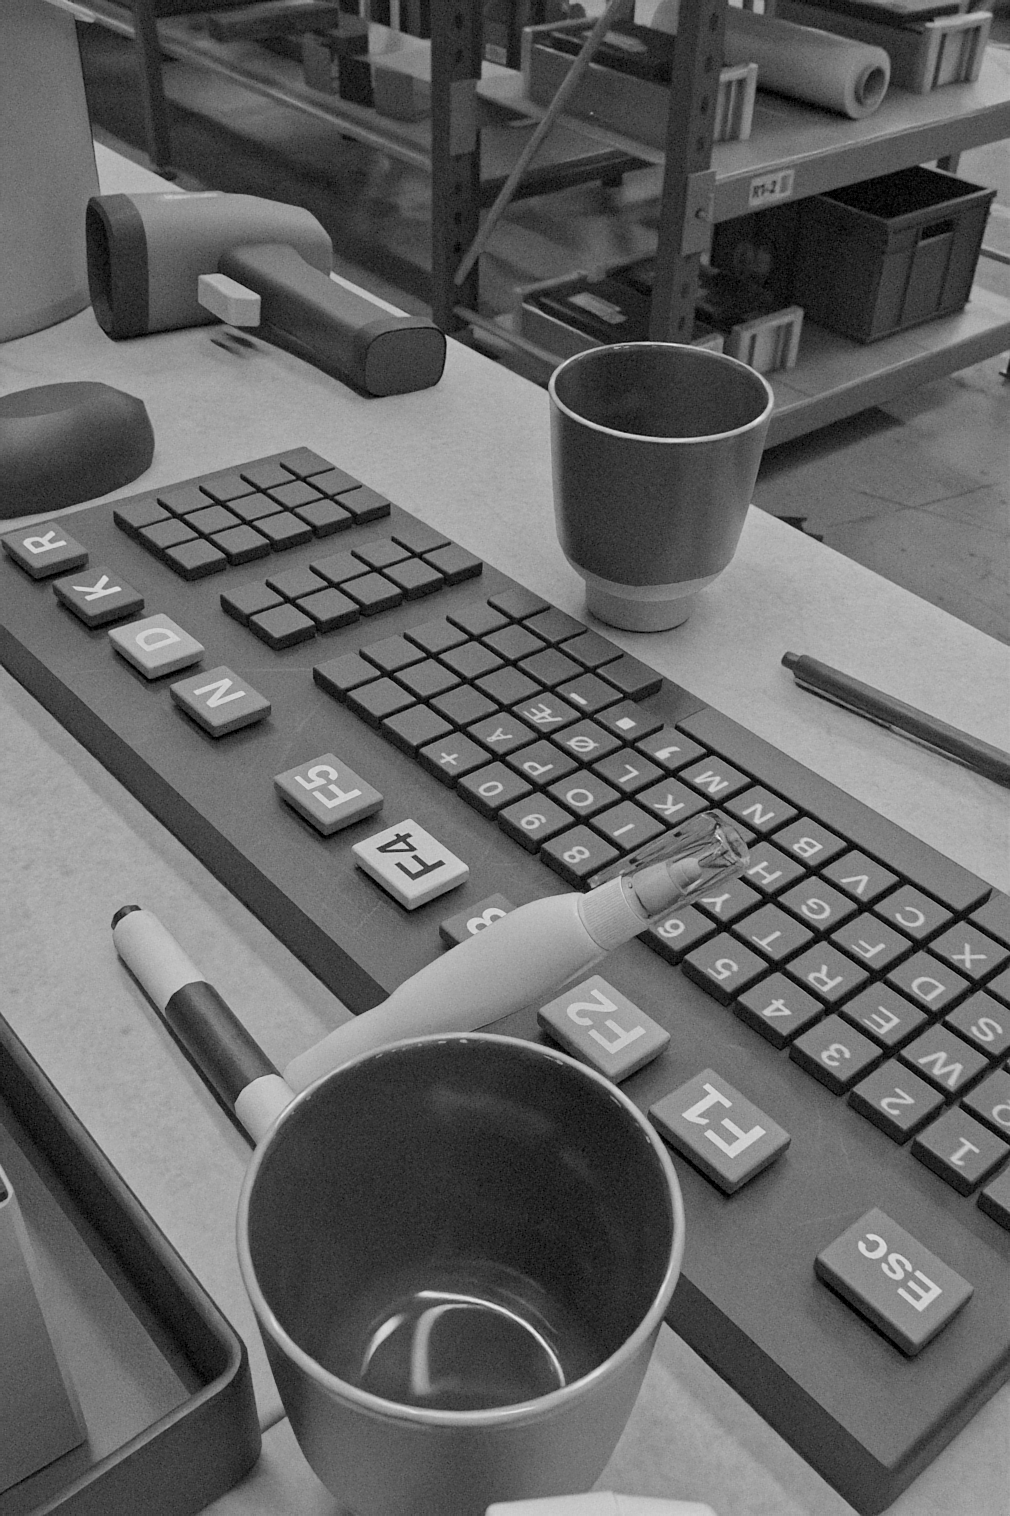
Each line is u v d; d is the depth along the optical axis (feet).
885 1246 1.080
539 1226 1.040
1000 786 1.642
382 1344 1.042
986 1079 1.225
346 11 12.190
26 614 1.722
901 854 1.450
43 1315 0.930
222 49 11.217
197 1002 1.305
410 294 10.208
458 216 8.060
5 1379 0.941
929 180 8.866
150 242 2.396
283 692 1.632
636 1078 1.225
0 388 2.347
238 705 1.565
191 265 2.452
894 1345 1.045
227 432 2.250
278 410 2.311
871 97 7.419
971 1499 1.037
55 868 1.505
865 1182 1.156
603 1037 1.226
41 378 2.379
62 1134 1.122
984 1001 1.296
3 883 1.487
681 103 6.395
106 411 2.066
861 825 1.482
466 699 1.611
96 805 1.582
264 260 2.451
